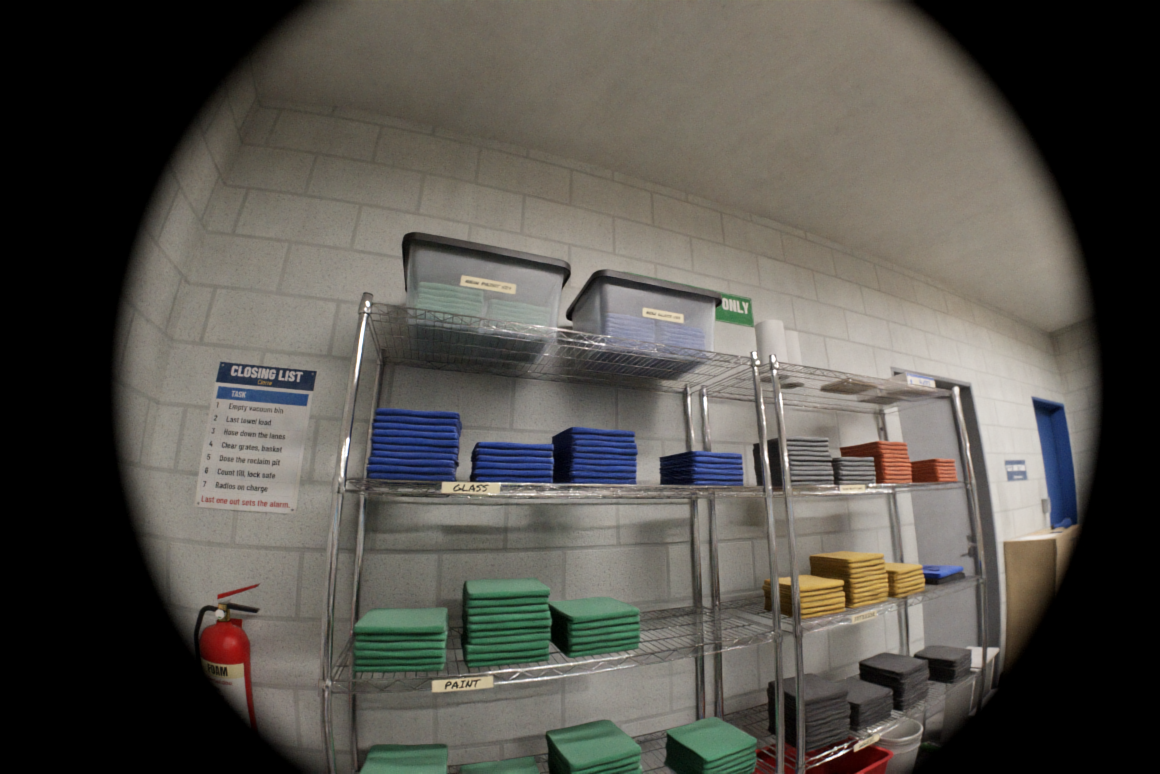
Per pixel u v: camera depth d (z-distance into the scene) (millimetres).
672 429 1751
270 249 1344
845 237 2473
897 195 2087
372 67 1412
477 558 1355
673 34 1346
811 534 1882
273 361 1270
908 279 2761
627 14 1279
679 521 1655
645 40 1370
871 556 1450
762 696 1591
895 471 1604
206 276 1242
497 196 1727
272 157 1415
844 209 2225
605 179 1965
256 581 1103
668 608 1547
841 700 1247
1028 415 3061
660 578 1567
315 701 1073
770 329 1673
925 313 2738
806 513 1901
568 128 1749
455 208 1643
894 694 1377
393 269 1492
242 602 1072
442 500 1362
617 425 1662
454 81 1506
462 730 1198
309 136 1489
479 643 937
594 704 1362
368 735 1099
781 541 1811
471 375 1501
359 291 1428
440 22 1275
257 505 1154
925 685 1409
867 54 1355
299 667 1084
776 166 1946
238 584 1081
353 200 1497
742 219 2248
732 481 1314
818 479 1432
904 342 2543
